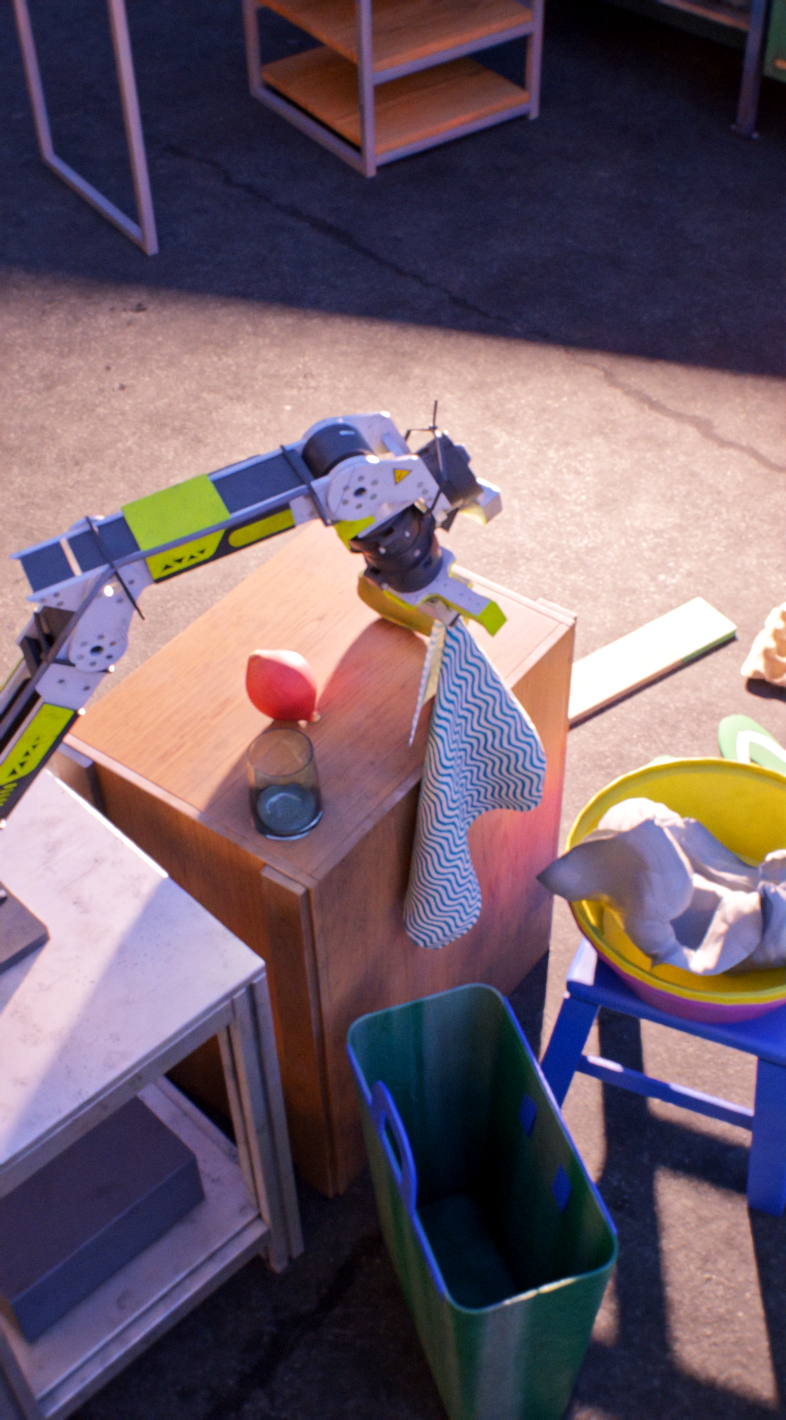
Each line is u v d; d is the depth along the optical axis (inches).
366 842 65.17
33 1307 68.63
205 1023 60.38
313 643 72.13
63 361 129.31
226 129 154.24
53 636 53.59
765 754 99.13
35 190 147.35
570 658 74.11
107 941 61.72
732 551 112.41
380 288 135.39
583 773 99.07
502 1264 78.02
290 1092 75.44
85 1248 69.05
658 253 138.10
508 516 115.41
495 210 143.35
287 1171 71.95
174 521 52.33
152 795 66.47
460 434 121.88
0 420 124.26
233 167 149.39
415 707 69.37
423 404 124.49
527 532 114.20
